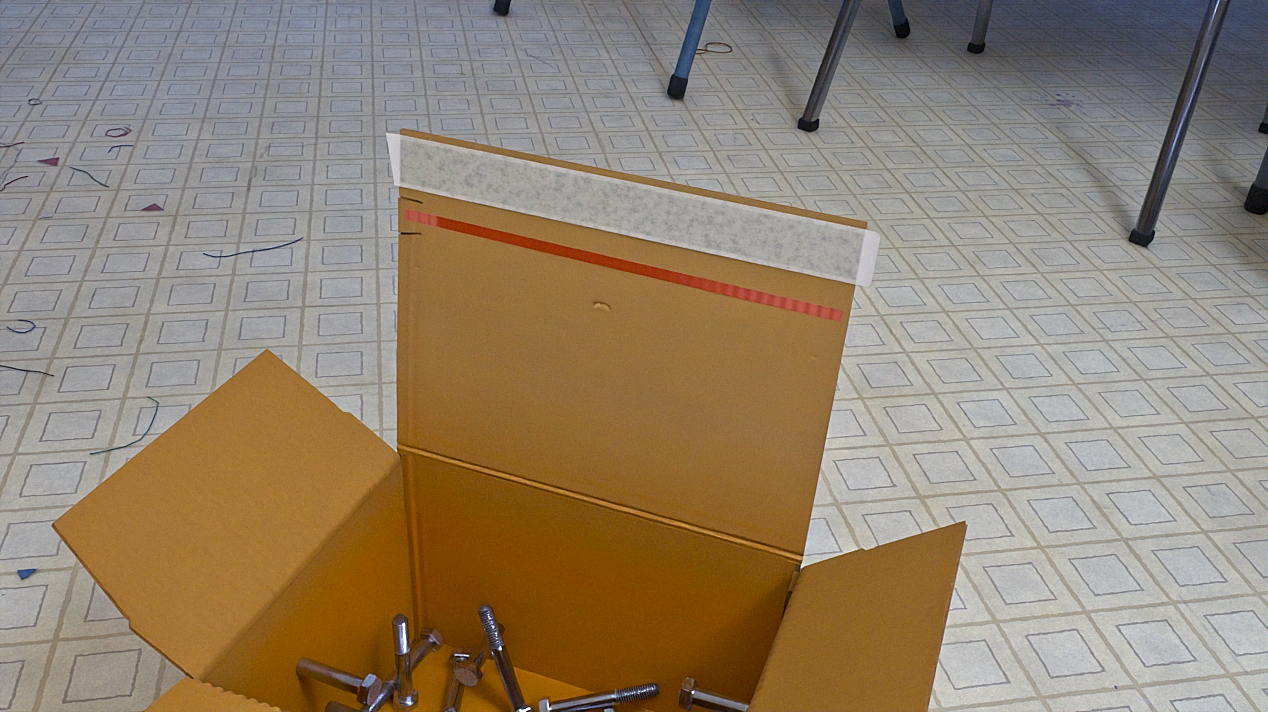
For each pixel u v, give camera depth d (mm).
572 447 698
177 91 1657
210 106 1618
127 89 1652
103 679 789
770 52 1948
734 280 625
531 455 710
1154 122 1780
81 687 782
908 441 1066
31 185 1388
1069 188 1557
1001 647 861
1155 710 819
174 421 1027
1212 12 1349
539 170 636
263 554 647
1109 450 1072
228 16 1939
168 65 1738
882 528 963
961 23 2146
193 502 639
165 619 594
